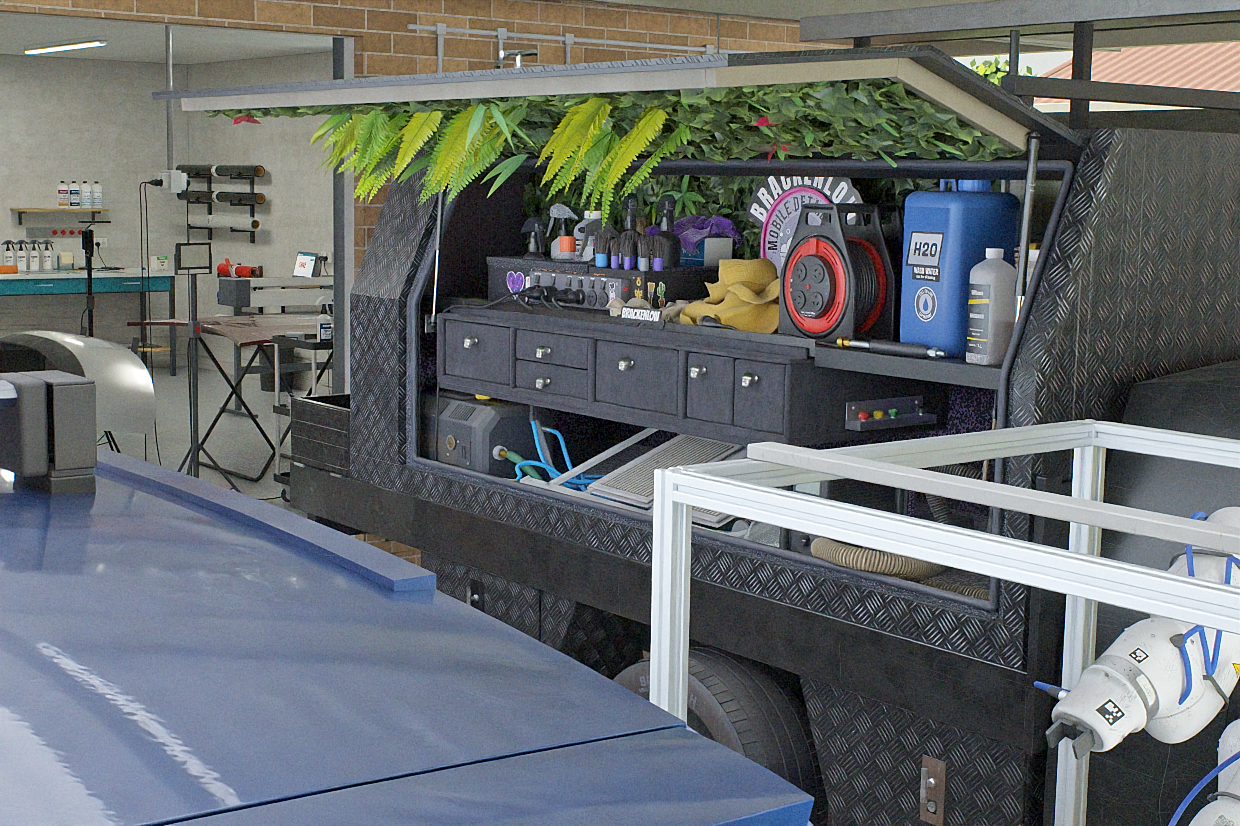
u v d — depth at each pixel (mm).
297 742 1036
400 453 5036
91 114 15195
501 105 3355
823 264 3904
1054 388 3269
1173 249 3450
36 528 1449
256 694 1100
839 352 3787
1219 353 3588
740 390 3972
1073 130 3368
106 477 1773
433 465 4908
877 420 3955
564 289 4694
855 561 3596
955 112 3210
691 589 4039
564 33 7548
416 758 1040
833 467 1836
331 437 5334
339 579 1399
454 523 4814
